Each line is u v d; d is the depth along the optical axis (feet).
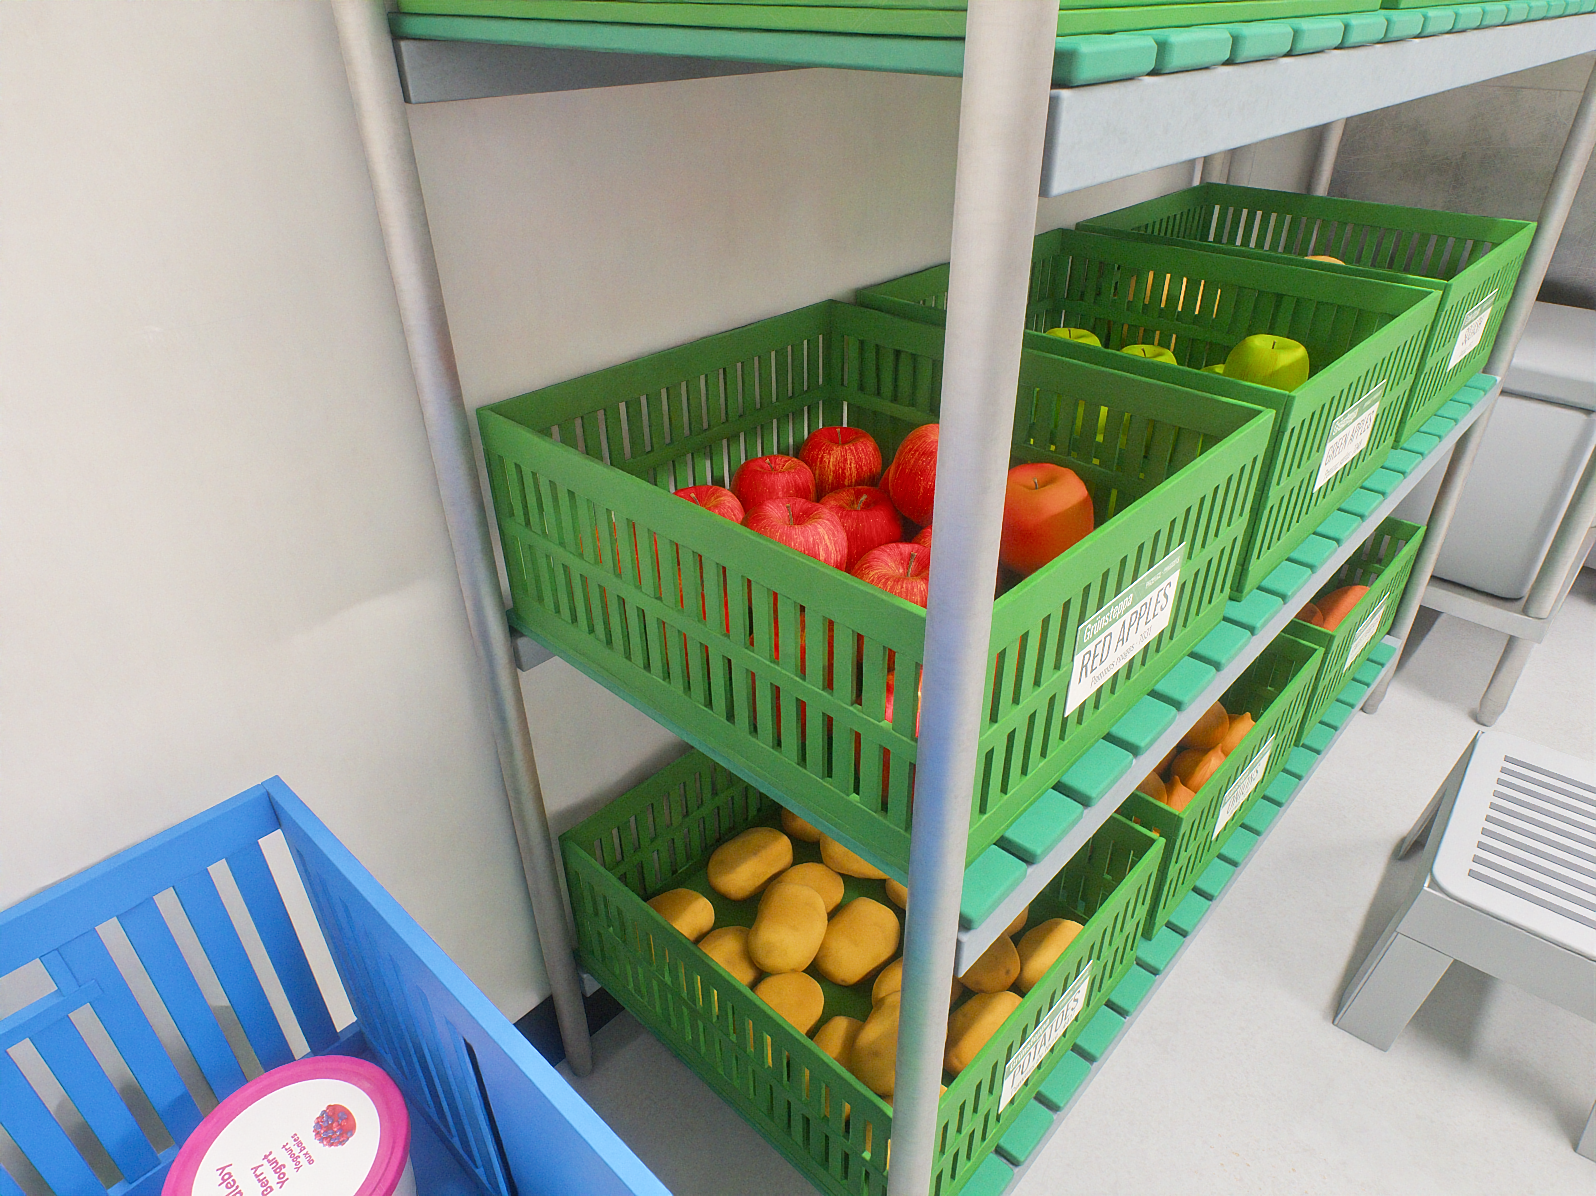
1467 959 3.211
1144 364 2.479
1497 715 4.943
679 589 2.157
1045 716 1.823
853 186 3.009
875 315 2.825
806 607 1.682
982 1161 2.640
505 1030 1.440
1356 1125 3.271
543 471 2.102
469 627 2.543
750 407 2.830
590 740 3.023
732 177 2.652
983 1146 2.594
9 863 1.936
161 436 1.866
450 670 2.547
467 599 2.382
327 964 2.591
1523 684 5.291
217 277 1.841
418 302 2.001
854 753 1.895
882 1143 2.271
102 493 1.828
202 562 2.002
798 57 1.248
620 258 2.482
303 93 1.837
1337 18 1.538
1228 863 3.597
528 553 2.308
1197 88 1.236
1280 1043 3.522
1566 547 4.440
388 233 1.934
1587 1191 3.094
